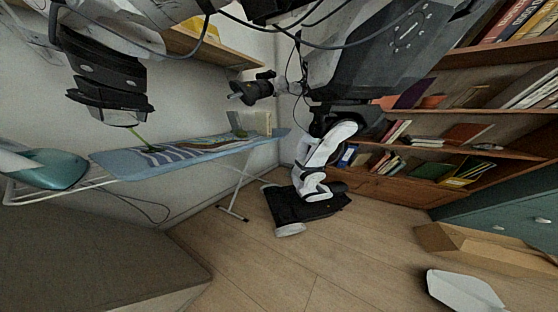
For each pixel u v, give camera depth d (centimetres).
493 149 63.4
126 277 30.6
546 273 49.4
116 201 56.2
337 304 51.2
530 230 64.6
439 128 75.2
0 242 22.3
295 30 72.4
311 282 57.8
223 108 74.4
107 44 18.5
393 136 69.8
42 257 23.9
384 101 65.1
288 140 138.1
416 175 86.4
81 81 22.1
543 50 40.2
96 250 33.4
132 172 27.2
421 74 30.0
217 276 59.8
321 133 42.6
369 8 18.4
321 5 23.0
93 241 36.1
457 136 68.8
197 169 80.5
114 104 26.4
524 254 55.3
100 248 35.0
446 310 49.7
